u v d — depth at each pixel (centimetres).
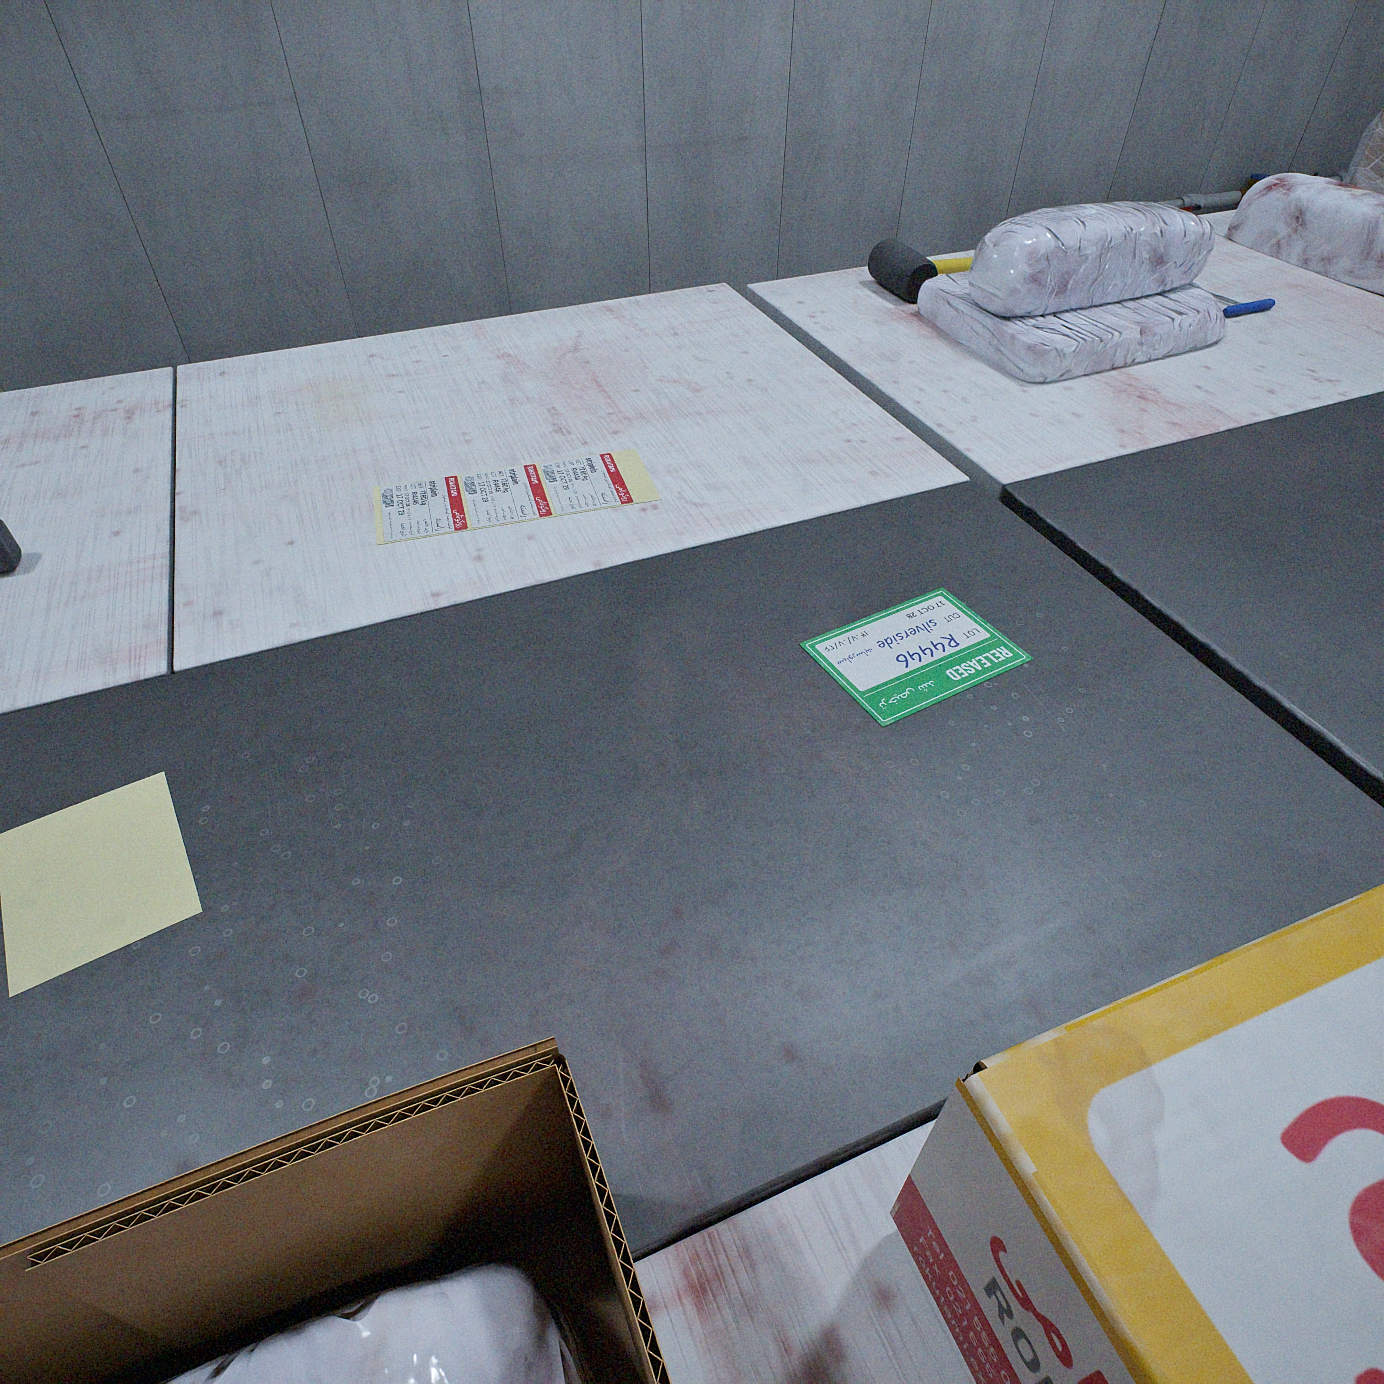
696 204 236.9
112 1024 47.1
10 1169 41.9
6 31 166.6
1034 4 237.7
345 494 85.7
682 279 248.8
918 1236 36.1
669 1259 39.2
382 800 58.1
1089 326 104.2
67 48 171.3
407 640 69.9
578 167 220.0
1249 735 62.3
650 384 103.2
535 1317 31.8
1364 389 102.1
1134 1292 24.0
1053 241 100.3
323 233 207.8
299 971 49.3
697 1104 44.1
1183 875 53.8
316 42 185.1
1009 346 103.7
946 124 249.6
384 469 89.1
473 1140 30.8
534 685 66.1
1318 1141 26.8
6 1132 43.1
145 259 197.7
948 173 259.5
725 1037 46.5
